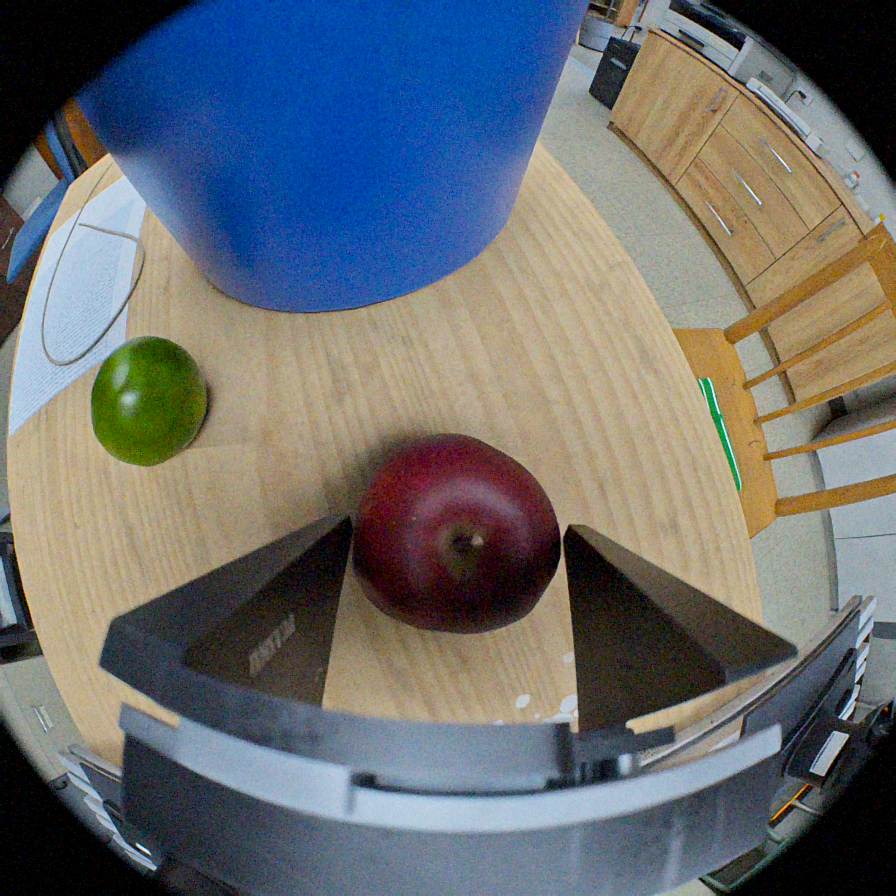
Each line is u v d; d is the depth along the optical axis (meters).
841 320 0.691
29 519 0.175
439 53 0.068
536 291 0.234
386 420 0.212
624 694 0.070
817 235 0.634
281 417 0.208
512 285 0.233
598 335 0.232
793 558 0.990
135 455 0.150
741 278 1.082
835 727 0.107
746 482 0.536
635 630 0.072
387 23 0.051
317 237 0.145
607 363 0.229
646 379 0.229
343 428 0.210
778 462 1.046
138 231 0.226
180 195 0.103
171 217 0.122
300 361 0.215
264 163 0.095
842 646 0.160
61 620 0.166
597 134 1.274
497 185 0.162
